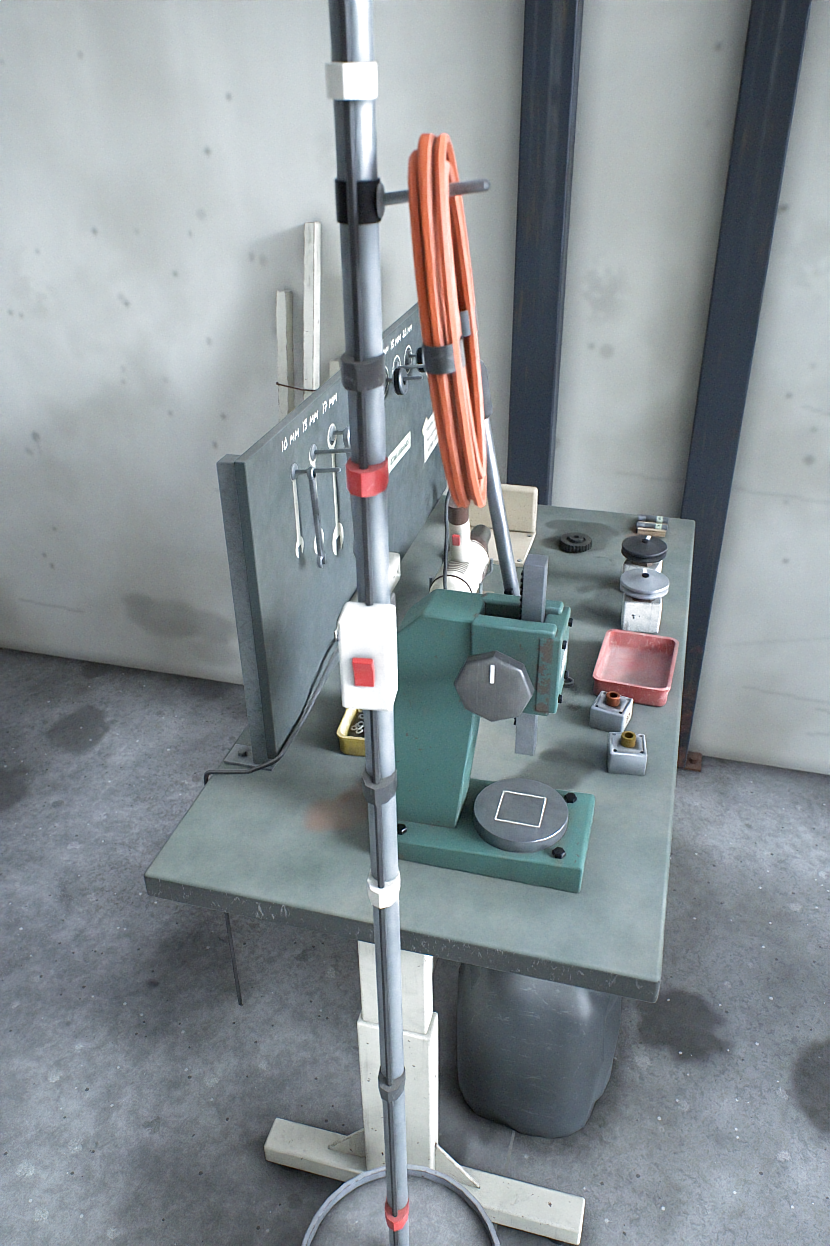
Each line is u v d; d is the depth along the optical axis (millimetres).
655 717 1455
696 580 2278
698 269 2012
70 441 2638
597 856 1211
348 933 1146
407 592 1787
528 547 1918
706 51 1821
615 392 2184
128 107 2152
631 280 2057
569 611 1079
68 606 2939
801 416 2104
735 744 2562
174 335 2399
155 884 1196
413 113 2007
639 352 2126
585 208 2011
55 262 2385
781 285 1986
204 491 2604
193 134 2145
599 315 2110
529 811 1200
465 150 2016
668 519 1995
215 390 2445
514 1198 1559
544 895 1157
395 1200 1223
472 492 705
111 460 2633
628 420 2208
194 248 2274
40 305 2455
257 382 2403
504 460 2335
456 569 1615
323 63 2004
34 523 2813
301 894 1163
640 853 1215
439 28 1918
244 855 1219
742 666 2443
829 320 1995
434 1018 1409
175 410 2504
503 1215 1548
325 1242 1384
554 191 1941
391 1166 1185
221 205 2207
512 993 1579
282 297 2232
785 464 2164
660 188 1956
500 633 1042
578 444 2267
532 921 1124
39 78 2172
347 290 668
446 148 632
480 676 1015
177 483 2614
